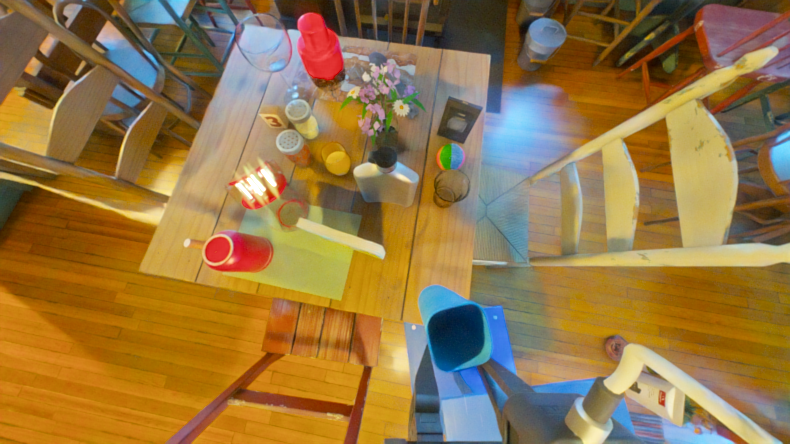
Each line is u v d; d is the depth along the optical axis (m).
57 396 1.127
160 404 1.115
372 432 1.080
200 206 0.574
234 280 0.529
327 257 0.540
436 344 0.254
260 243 0.497
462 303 0.219
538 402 0.100
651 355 0.068
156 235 0.557
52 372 1.153
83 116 0.642
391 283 0.525
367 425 1.087
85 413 1.109
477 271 1.256
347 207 0.570
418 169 0.593
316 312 0.791
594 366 1.139
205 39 1.596
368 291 0.521
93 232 1.328
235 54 0.690
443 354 0.240
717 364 1.137
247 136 0.622
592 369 1.136
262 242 0.508
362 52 0.686
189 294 1.239
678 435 1.067
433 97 0.647
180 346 1.177
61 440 1.083
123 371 1.152
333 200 0.575
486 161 1.416
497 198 0.889
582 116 1.488
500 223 0.862
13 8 0.520
